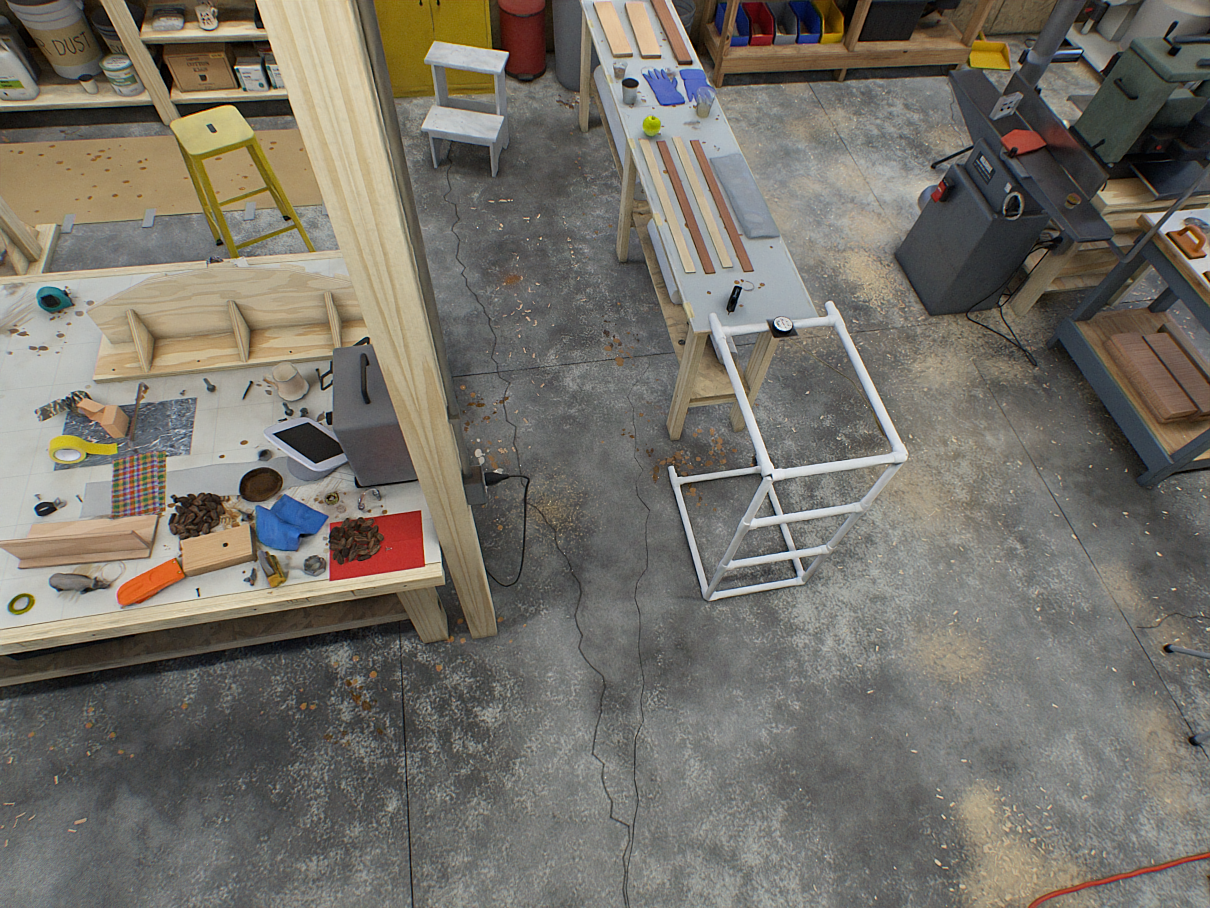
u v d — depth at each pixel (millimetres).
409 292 1065
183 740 2267
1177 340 3208
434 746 2312
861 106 4480
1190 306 2734
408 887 2102
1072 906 2204
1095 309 3249
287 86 775
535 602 2596
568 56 4156
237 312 2036
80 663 2119
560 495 2840
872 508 2916
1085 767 2429
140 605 1688
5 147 3684
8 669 2095
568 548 2720
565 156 3994
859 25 4309
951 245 3312
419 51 3969
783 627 2616
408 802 2228
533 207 3746
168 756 2239
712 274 2431
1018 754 2436
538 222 3686
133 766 2217
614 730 2380
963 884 2214
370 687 2395
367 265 1006
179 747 2255
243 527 1772
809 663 2551
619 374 3191
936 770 2388
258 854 2118
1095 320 3317
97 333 2105
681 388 2741
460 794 2243
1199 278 2652
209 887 2066
